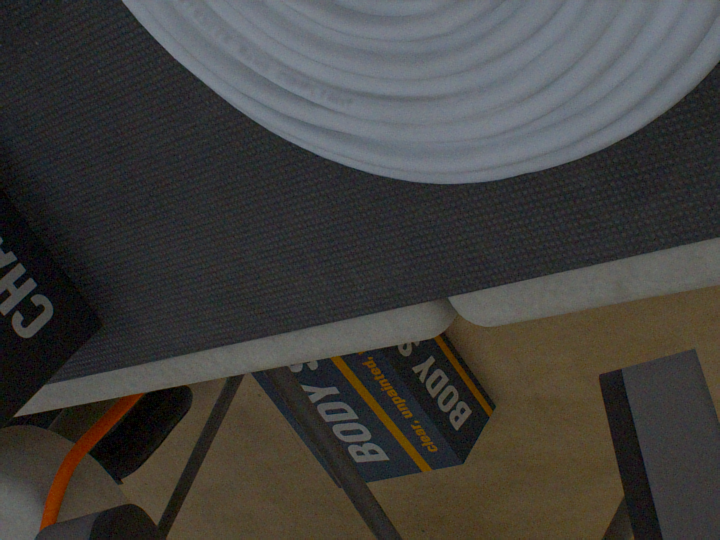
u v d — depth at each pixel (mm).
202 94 376
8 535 621
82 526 90
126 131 401
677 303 1284
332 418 1486
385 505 1718
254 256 408
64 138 417
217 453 1831
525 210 346
